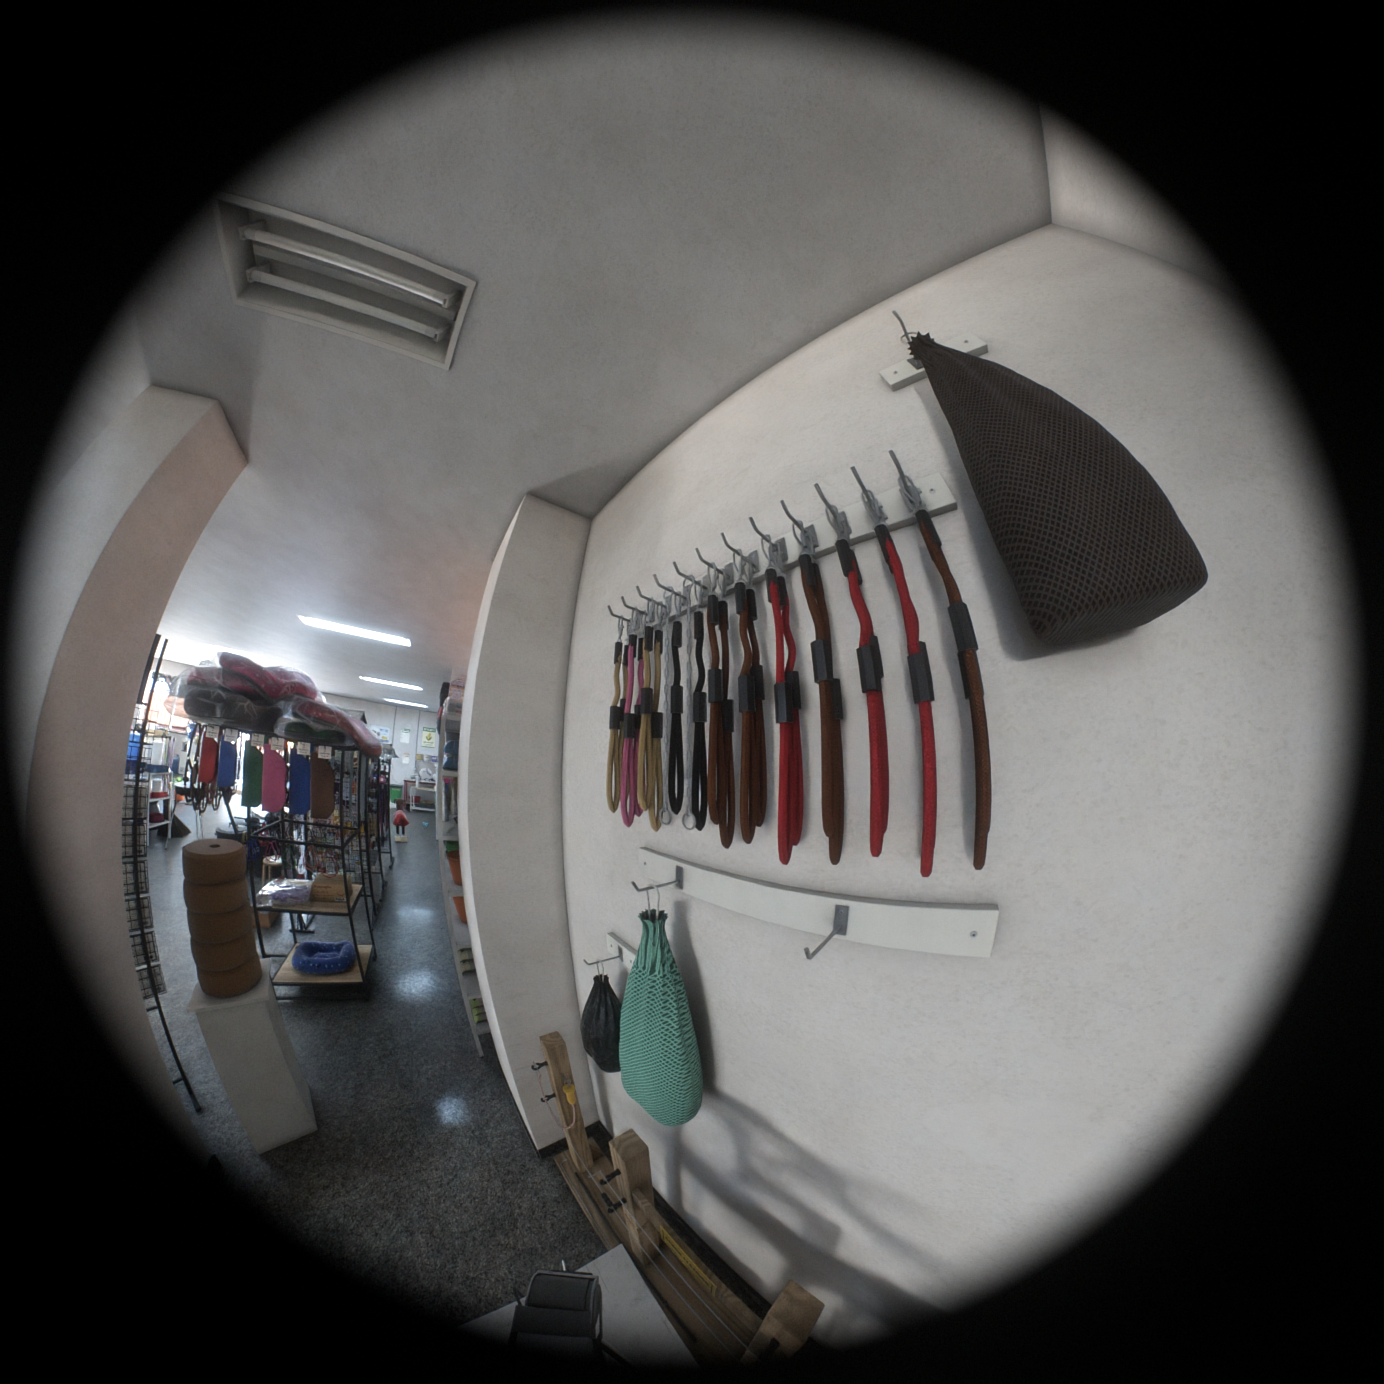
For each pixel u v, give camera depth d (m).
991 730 0.232
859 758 0.347
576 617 1.094
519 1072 0.494
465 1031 0.911
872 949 0.262
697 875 0.476
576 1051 0.660
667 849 0.565
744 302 0.385
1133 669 0.111
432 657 2.890
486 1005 0.749
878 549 0.358
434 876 3.030
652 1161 0.312
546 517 1.069
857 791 0.340
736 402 0.641
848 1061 0.208
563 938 0.817
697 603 0.591
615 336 0.474
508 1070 0.526
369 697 5.612
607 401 0.678
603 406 0.694
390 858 2.883
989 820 0.174
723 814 0.420
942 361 0.180
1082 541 0.098
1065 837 0.144
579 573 1.150
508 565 0.945
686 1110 0.253
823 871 0.345
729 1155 0.215
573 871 0.847
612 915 0.665
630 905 0.619
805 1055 0.251
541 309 0.365
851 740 0.360
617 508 1.037
